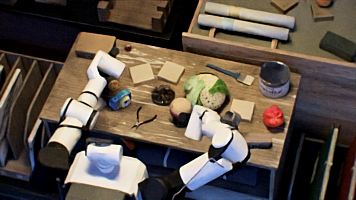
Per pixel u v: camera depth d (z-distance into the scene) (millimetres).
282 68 3431
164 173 3596
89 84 3196
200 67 3584
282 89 3420
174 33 3892
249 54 3582
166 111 3450
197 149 3328
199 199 3752
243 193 3517
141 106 3472
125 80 3560
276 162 3273
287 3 3748
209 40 3585
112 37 3640
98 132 3426
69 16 3804
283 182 3906
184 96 3493
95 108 3444
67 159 2926
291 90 3485
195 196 3747
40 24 3929
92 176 2867
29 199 4164
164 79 3531
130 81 3556
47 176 2915
